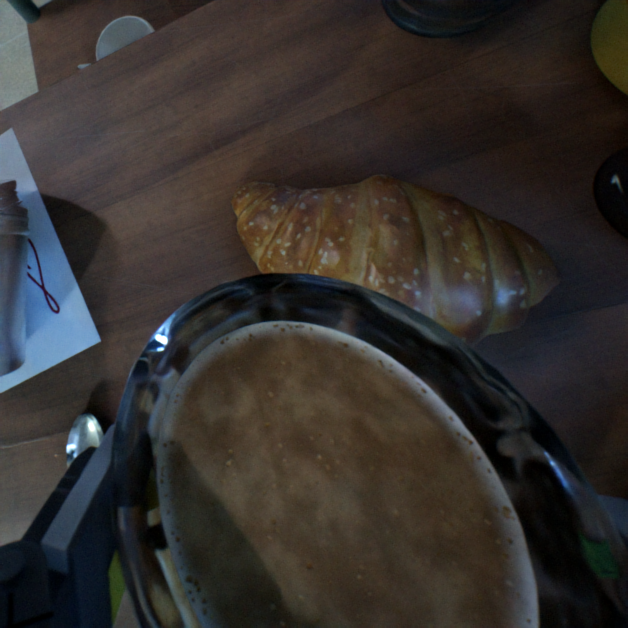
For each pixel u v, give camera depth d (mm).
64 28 722
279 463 92
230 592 82
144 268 269
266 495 90
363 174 234
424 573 75
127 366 259
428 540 78
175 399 107
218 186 264
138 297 266
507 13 226
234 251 251
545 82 212
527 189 205
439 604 73
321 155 245
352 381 97
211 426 101
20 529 260
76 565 68
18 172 326
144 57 308
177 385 109
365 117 241
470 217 180
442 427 87
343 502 85
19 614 58
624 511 63
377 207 188
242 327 111
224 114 274
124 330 265
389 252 178
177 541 90
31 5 725
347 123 244
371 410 92
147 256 271
